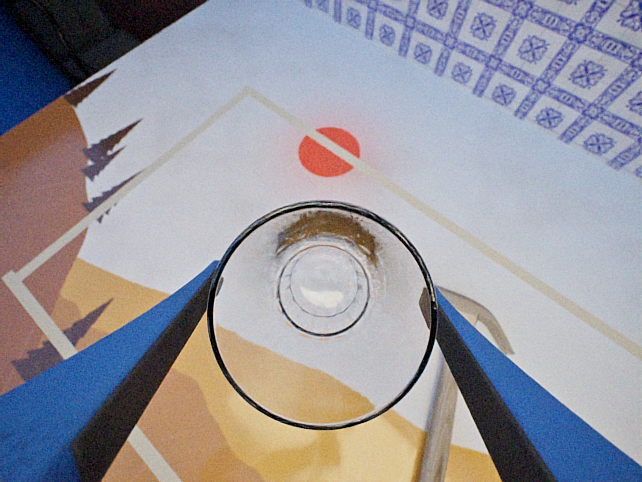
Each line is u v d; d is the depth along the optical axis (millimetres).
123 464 398
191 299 108
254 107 626
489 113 606
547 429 71
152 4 1397
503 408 77
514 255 494
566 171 551
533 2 460
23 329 467
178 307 101
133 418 76
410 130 595
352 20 689
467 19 535
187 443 405
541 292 470
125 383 71
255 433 408
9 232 530
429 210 528
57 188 562
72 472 58
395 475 387
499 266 487
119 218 536
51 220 537
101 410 64
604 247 495
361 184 551
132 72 673
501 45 529
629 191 533
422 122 602
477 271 485
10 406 62
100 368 74
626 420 404
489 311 435
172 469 395
